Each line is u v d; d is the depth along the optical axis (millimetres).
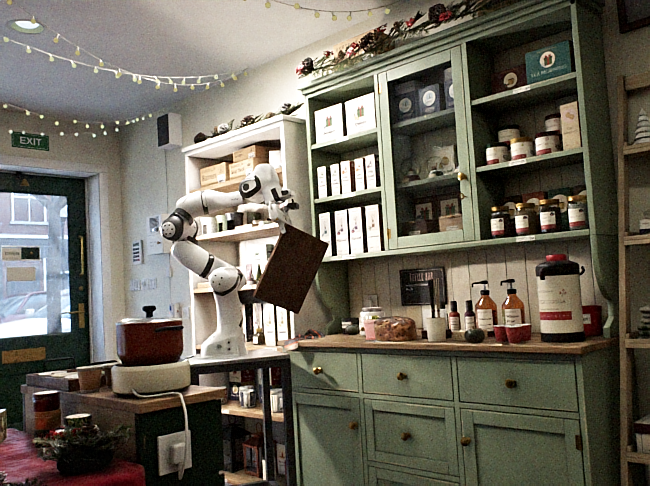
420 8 3057
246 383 3768
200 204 2834
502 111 2698
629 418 2102
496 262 2734
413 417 2485
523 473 2167
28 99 4253
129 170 4940
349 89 3129
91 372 1598
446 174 2840
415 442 2477
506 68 2712
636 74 2328
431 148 2972
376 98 2920
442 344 2366
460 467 2329
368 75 2955
